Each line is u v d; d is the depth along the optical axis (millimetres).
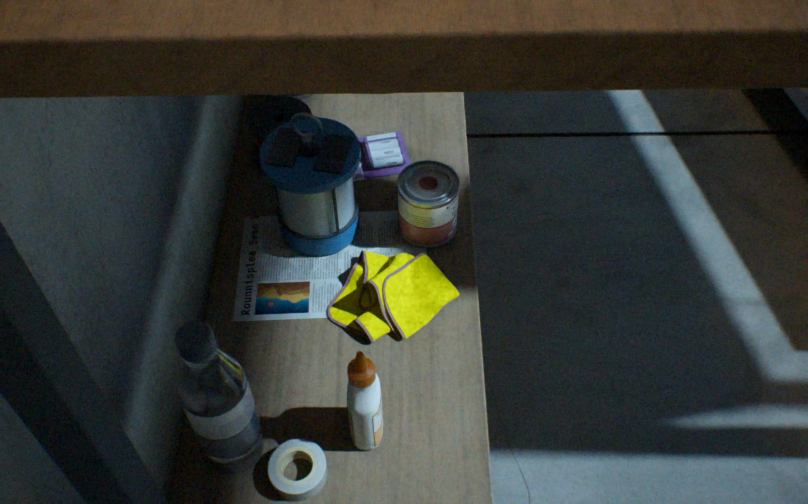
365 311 970
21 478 641
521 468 1058
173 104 1059
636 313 1212
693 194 1365
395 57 258
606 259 1279
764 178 1386
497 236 1314
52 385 479
